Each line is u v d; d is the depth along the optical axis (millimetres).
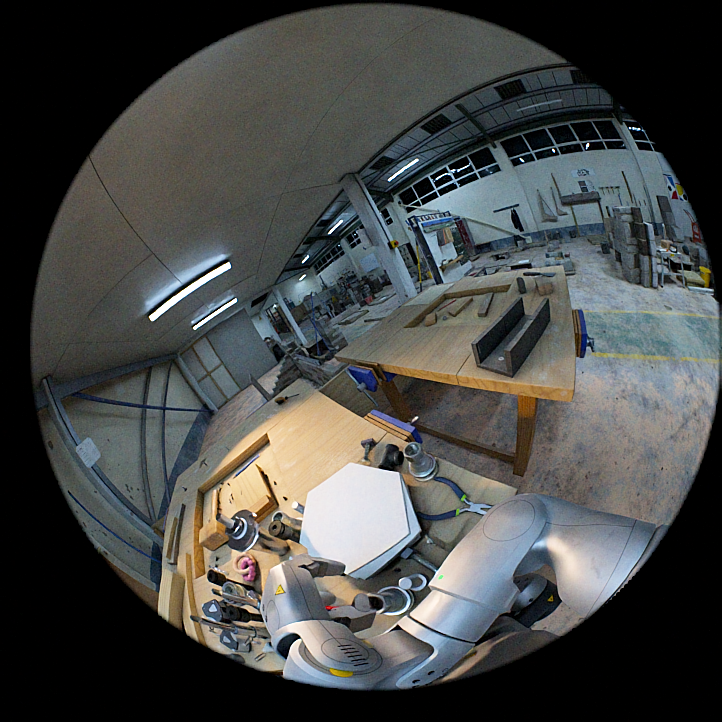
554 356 395
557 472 619
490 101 1972
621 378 663
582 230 3731
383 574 171
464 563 70
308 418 706
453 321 987
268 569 177
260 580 160
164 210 508
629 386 570
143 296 969
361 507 260
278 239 2335
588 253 2512
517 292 821
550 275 779
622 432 446
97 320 457
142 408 1560
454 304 1197
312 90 338
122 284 587
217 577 98
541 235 5227
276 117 438
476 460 1000
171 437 2029
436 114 721
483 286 1117
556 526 55
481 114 2645
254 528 205
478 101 2131
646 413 345
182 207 621
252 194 1042
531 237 5503
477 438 1135
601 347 980
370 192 7981
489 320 820
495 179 5083
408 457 299
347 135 852
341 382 1573
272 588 58
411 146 4986
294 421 727
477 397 1449
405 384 2006
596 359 951
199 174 498
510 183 4696
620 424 489
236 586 99
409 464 343
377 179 7081
